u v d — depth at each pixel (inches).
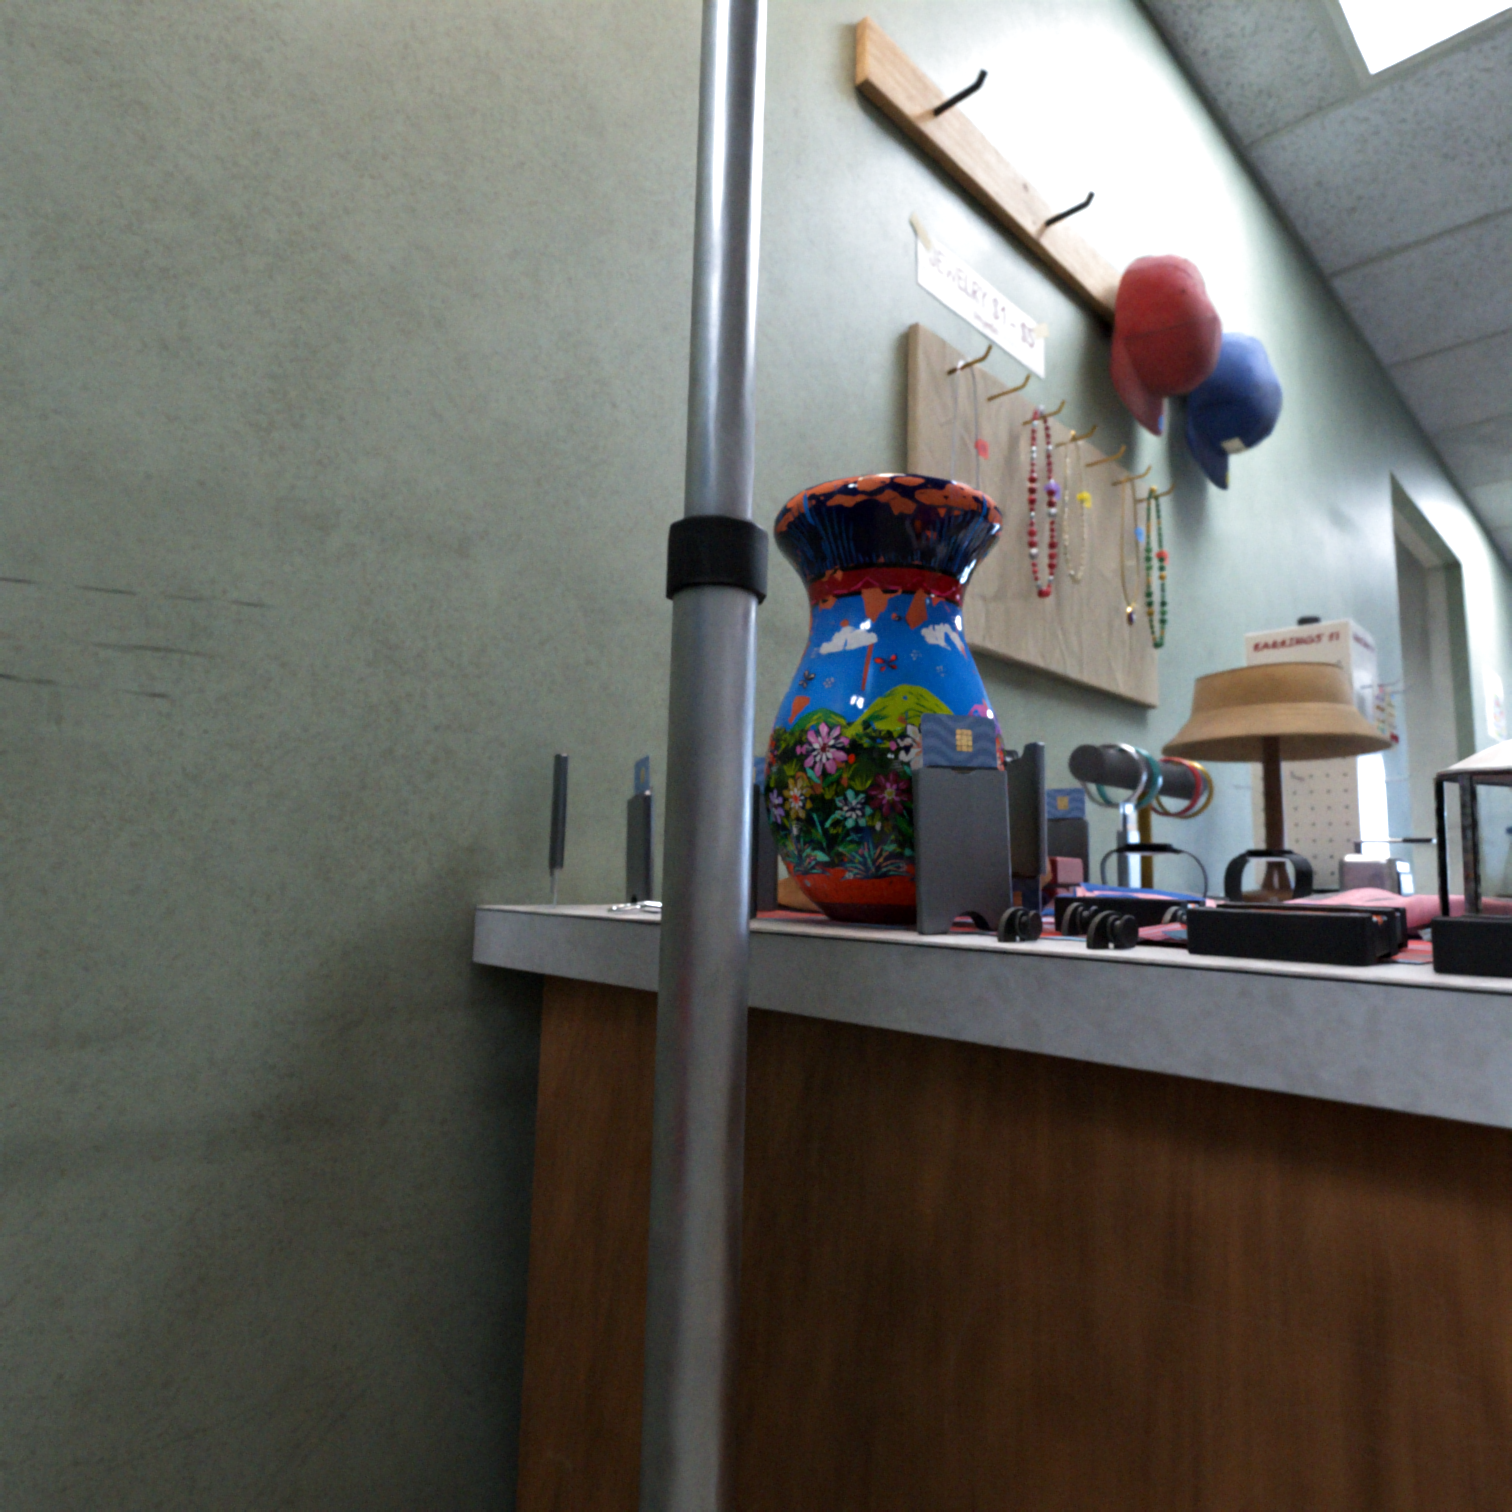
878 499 20.06
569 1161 24.07
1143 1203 14.14
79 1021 19.97
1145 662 58.10
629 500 31.44
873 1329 17.20
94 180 21.30
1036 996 14.42
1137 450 61.32
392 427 25.82
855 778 19.27
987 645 45.33
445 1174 25.31
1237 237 79.30
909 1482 16.36
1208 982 12.72
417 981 25.16
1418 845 155.90
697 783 13.60
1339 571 94.39
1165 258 55.94
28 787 19.66
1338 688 46.68
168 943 21.21
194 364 22.47
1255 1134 13.19
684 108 34.60
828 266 39.91
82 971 20.07
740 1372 19.31
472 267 27.93
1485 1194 11.39
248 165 23.67
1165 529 63.63
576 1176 23.80
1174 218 69.20
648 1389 12.87
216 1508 21.05
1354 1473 11.99
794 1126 19.02
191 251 22.60
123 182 21.70
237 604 22.74
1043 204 52.80
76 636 20.43
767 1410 18.71
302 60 24.83
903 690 19.64
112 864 20.58
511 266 28.88
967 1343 15.88
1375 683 56.24
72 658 20.35
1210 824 65.37
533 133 29.82
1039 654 48.83
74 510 20.58
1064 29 58.24
